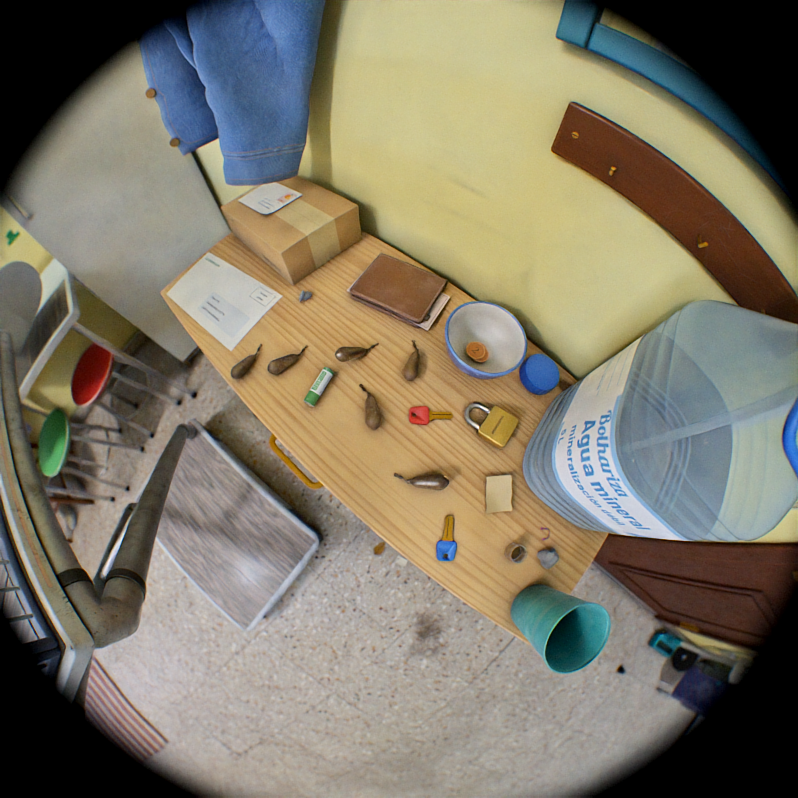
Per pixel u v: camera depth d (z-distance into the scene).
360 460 0.319
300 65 0.177
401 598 0.938
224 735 0.634
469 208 0.288
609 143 0.126
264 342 0.364
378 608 0.923
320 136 0.316
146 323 0.853
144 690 0.656
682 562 0.437
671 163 0.102
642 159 0.117
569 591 0.269
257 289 0.391
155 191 0.563
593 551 0.284
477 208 0.281
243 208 0.365
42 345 0.434
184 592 0.888
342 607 0.920
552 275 0.283
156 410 1.142
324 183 0.409
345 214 0.358
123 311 0.734
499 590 0.273
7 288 0.330
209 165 0.602
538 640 0.185
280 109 0.232
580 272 0.252
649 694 0.670
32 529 0.133
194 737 0.595
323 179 0.401
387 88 0.201
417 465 0.319
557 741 0.642
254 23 0.114
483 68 0.138
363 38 0.151
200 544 0.843
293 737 0.678
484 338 0.361
